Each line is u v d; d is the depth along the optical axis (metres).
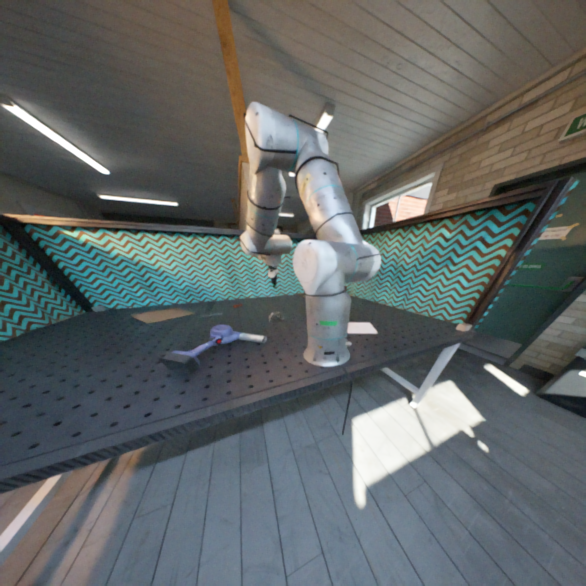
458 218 0.729
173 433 0.331
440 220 0.783
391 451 0.929
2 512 0.707
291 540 0.632
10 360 0.538
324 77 1.132
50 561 0.590
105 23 0.873
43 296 0.878
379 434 1.021
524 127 1.243
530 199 0.533
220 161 2.064
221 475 0.827
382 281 1.193
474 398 1.286
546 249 1.379
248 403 0.373
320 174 0.357
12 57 1.015
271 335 0.715
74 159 2.011
